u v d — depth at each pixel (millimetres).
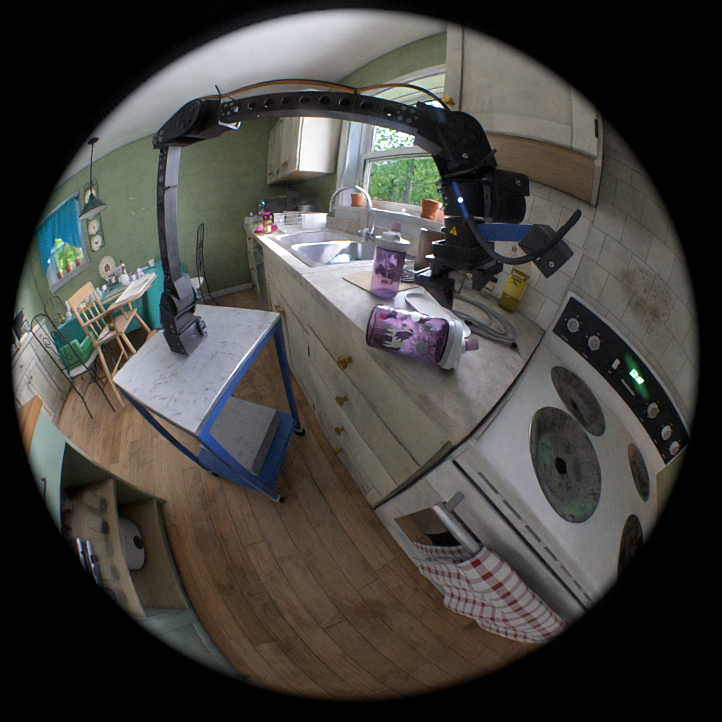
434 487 334
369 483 665
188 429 286
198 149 1015
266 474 732
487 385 295
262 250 1243
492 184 154
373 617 391
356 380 488
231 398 883
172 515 571
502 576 131
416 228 854
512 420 266
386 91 505
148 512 460
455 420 242
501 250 571
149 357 396
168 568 296
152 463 736
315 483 919
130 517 377
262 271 1463
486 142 113
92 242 710
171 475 737
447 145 131
